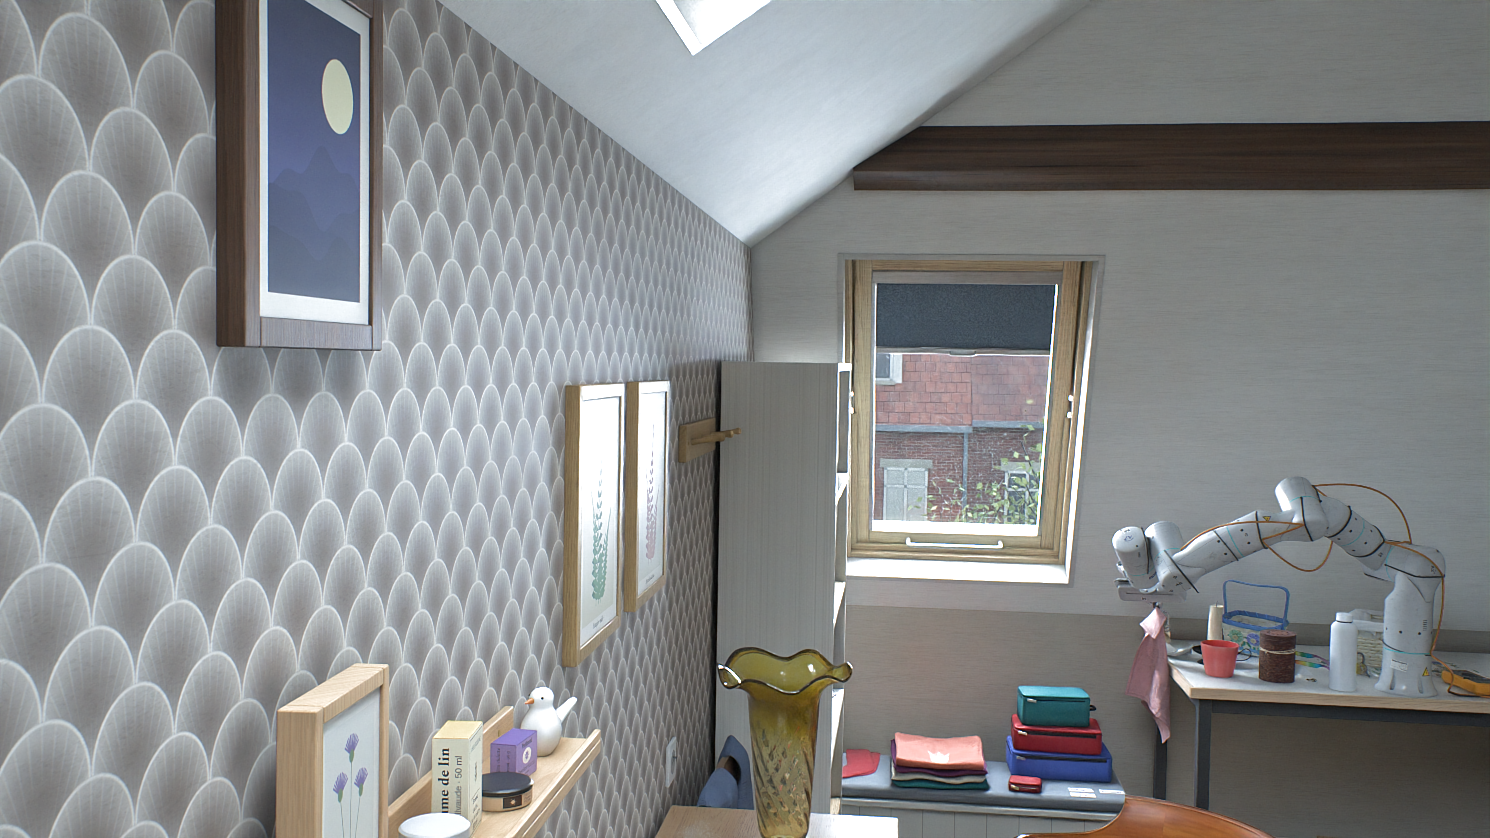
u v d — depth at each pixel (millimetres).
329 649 1100
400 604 1255
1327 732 4471
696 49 1938
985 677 4600
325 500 1085
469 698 1465
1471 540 4251
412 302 1268
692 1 1930
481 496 1490
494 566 1545
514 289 1599
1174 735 4532
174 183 853
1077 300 4184
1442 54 3593
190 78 869
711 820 2639
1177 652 4174
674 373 2746
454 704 1416
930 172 3798
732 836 2553
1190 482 4272
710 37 1929
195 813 897
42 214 724
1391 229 3824
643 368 2413
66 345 747
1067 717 4311
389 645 1230
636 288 2334
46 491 733
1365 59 3621
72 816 764
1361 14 3570
